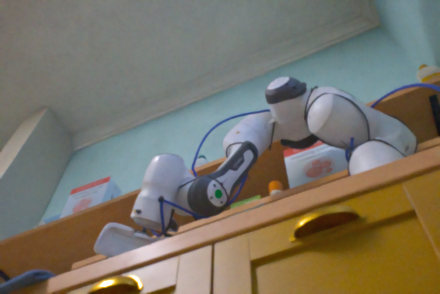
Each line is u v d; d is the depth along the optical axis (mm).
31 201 2371
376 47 2285
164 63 2673
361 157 901
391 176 644
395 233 582
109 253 1066
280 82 1291
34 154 2530
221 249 684
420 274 523
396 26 2070
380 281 538
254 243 664
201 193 1089
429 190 602
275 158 1581
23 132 2628
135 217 1108
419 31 1706
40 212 2406
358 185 658
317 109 998
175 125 2574
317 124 996
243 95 2502
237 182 1166
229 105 2480
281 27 2553
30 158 2486
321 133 1003
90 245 1811
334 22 2523
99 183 1942
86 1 2483
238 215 720
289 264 617
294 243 631
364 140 996
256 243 662
